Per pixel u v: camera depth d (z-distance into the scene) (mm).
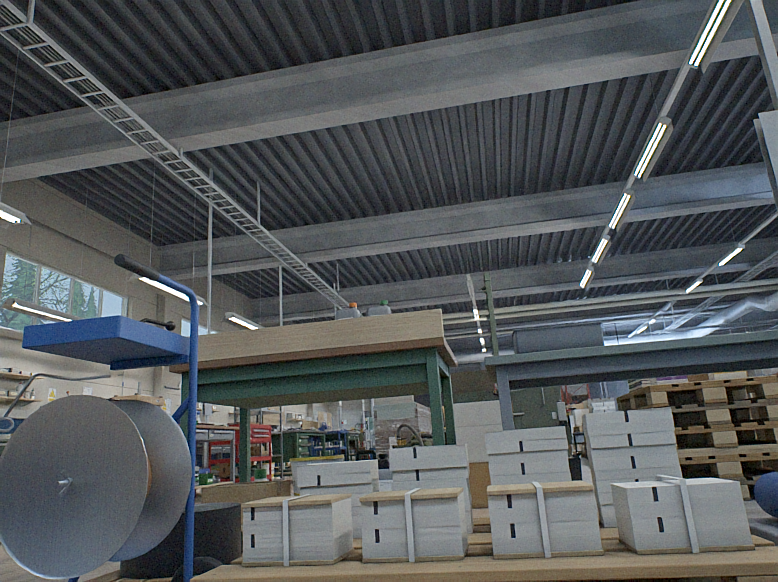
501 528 1200
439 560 1202
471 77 6498
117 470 1423
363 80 6771
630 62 6114
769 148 2108
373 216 11454
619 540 1268
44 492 1447
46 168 7453
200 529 1883
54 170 7516
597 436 1546
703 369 2722
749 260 14492
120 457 1431
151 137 7039
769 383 3771
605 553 1167
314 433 10483
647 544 1137
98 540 1388
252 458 7733
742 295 18798
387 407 10226
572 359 2251
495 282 15635
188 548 1602
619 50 6224
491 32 6466
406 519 1235
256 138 7084
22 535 1430
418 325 2376
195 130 6934
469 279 13351
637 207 10572
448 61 6608
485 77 6339
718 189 10365
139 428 1651
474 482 4263
